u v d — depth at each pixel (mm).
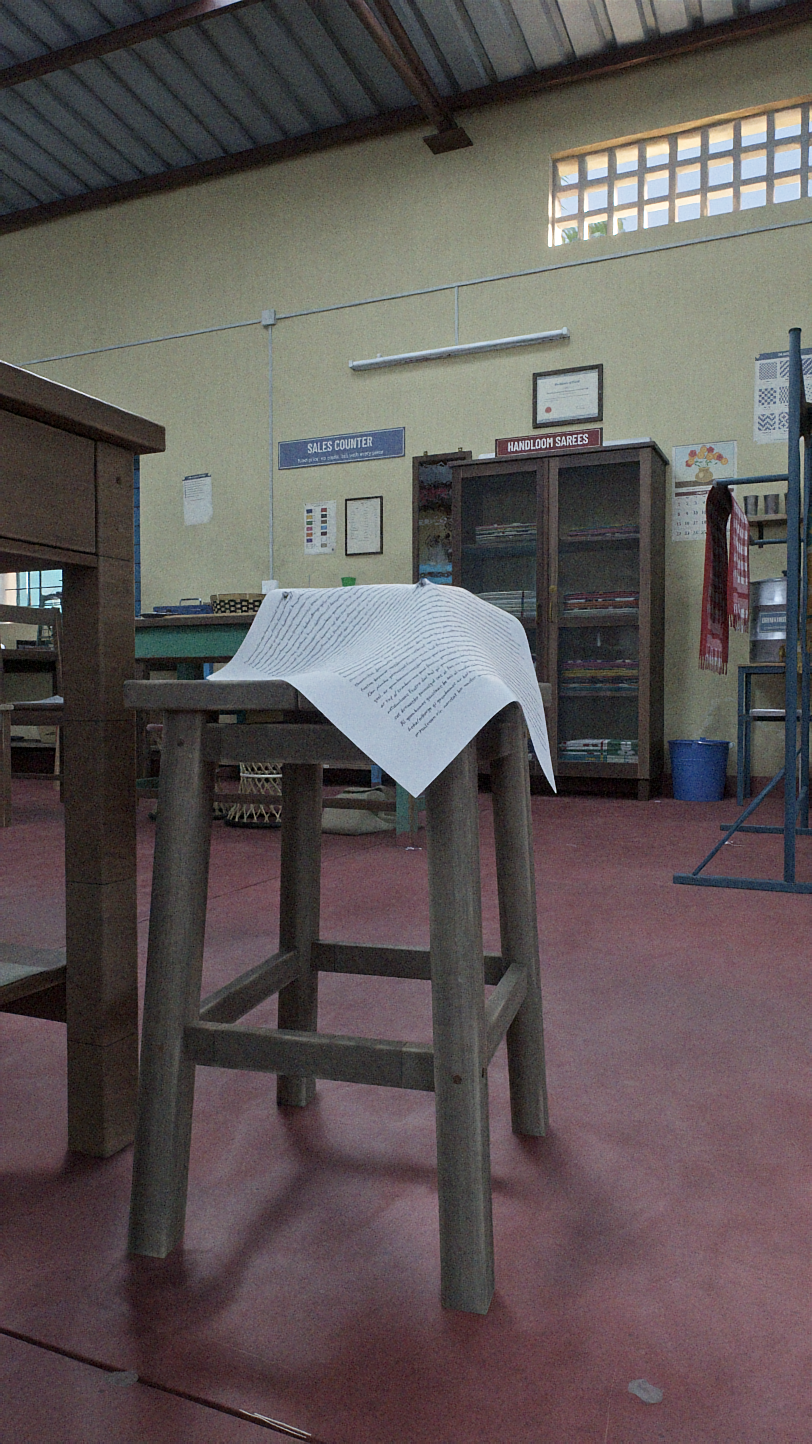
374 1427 645
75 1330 744
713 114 4589
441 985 780
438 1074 779
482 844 3150
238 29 4645
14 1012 1082
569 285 4887
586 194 4939
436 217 5165
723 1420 651
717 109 4581
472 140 5073
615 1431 642
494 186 5032
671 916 2128
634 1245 858
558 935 1961
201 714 849
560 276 4904
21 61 4945
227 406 5725
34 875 2614
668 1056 1306
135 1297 784
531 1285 800
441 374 5177
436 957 782
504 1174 985
